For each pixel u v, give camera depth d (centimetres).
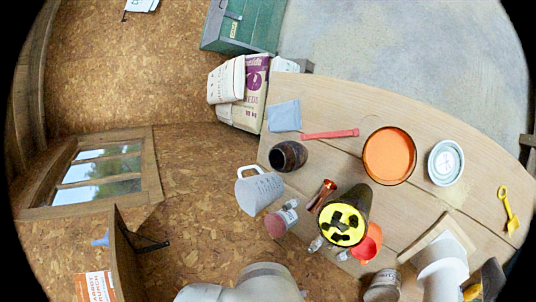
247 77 120.1
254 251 43.3
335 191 39.9
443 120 18.2
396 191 27.6
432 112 20.0
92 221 25.1
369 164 21.7
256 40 123.4
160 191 54.0
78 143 61.8
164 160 79.6
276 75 50.6
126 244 22.7
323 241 43.2
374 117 30.5
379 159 20.4
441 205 18.6
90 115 73.6
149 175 60.5
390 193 28.8
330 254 41.7
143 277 21.7
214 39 102.5
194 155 94.8
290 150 38.5
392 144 18.7
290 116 45.6
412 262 20.5
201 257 36.1
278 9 120.8
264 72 115.9
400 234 26.0
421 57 58.1
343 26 94.0
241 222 54.4
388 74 79.5
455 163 16.0
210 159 95.0
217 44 115.9
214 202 61.0
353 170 35.8
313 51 119.1
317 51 116.4
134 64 93.2
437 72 52.0
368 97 30.8
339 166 38.6
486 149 9.3
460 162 14.7
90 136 71.9
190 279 28.1
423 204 22.3
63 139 47.2
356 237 21.1
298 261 41.8
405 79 71.3
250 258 40.4
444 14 29.6
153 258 28.8
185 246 37.7
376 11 70.2
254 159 108.6
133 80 99.1
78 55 40.5
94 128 80.6
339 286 32.5
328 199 41.7
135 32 78.4
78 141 61.5
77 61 42.3
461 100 42.0
